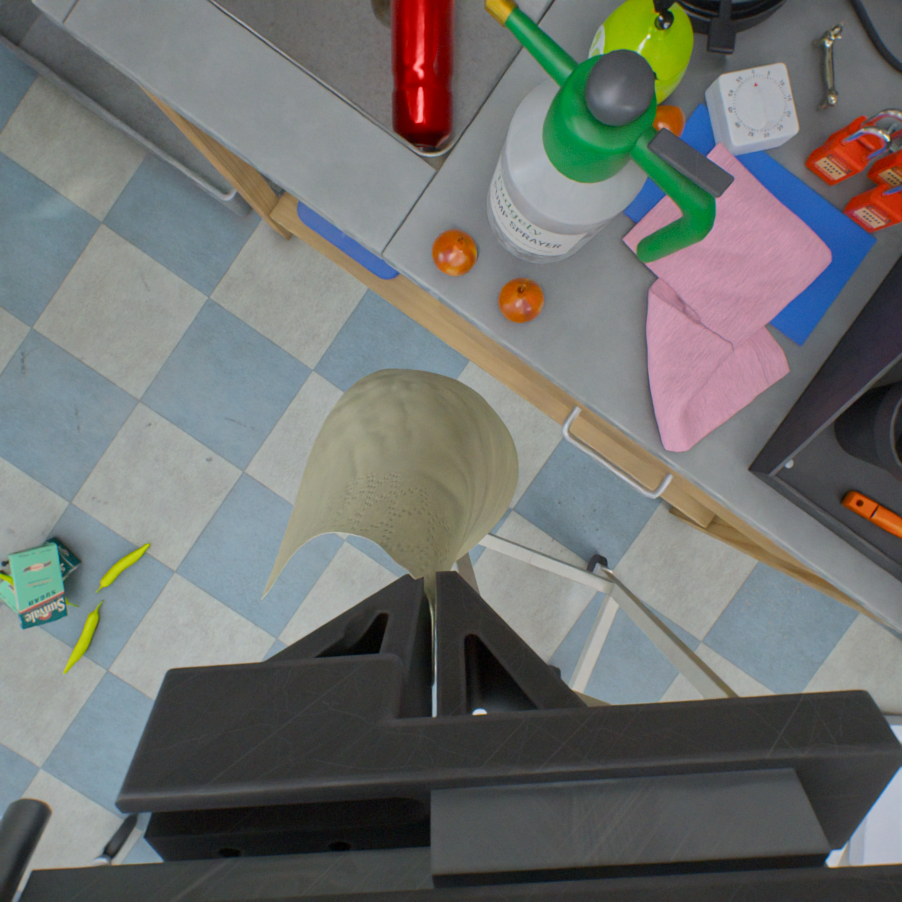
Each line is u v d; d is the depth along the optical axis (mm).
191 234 1449
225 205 1418
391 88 755
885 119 617
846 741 66
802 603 1568
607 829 63
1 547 1479
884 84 615
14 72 1410
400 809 74
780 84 583
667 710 70
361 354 1483
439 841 64
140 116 1389
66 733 1515
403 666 88
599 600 1546
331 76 752
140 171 1435
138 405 1470
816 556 644
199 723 74
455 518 162
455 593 120
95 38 583
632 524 1537
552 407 1308
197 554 1499
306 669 79
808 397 615
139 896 67
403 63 679
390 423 246
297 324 1472
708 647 1566
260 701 76
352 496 195
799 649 1576
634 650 1558
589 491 1527
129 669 1510
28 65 1395
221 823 74
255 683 78
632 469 1324
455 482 180
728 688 878
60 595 1418
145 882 68
